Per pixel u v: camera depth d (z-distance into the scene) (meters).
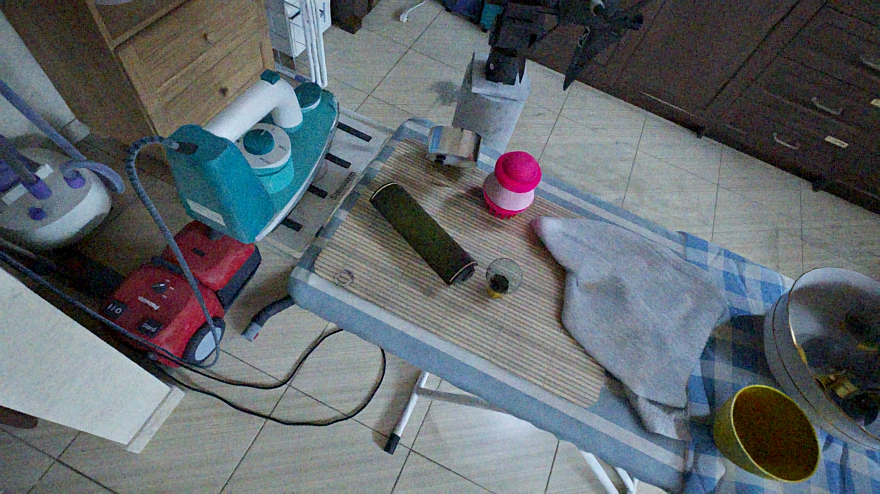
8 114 1.406
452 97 2.123
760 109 2.036
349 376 1.390
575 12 0.405
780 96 1.969
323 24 2.128
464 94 0.862
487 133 0.892
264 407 1.305
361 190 0.665
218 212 0.532
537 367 0.567
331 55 2.130
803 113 1.975
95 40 1.175
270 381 1.344
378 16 2.347
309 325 1.451
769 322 0.591
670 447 0.547
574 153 2.071
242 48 1.616
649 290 0.655
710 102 2.106
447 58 2.268
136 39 1.218
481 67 0.847
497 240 0.656
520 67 0.529
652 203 1.993
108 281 1.368
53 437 1.183
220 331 1.331
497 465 1.333
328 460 1.263
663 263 0.682
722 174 2.173
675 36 1.954
